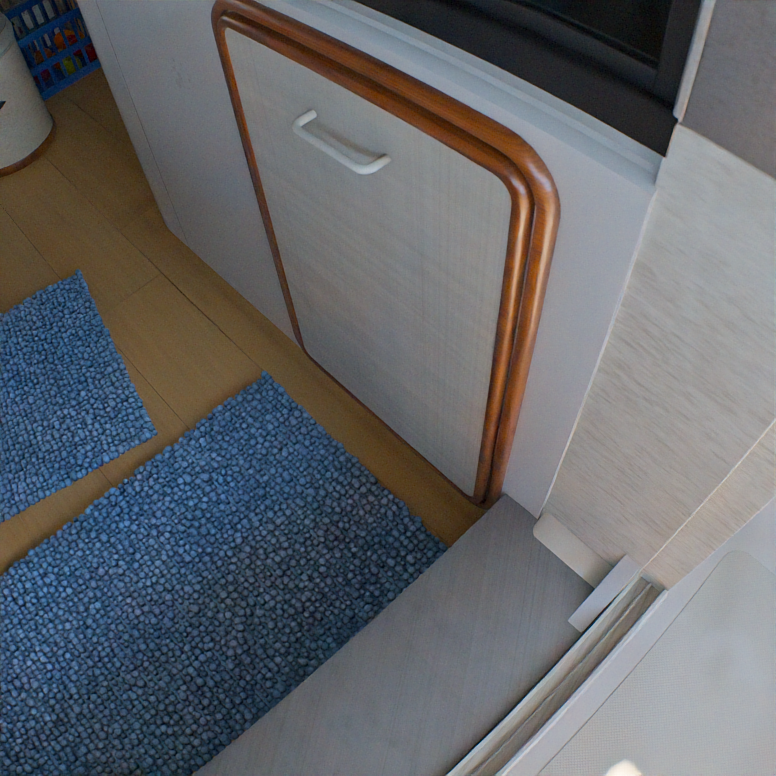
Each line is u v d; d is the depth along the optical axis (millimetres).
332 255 920
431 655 917
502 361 755
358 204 774
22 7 2016
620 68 436
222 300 1546
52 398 1423
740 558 1151
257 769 846
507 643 918
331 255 923
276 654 1117
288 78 704
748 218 420
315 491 1278
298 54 655
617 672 1072
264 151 868
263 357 1456
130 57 1053
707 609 1110
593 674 865
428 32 536
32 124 1827
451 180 613
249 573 1193
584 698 1055
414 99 580
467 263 684
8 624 1159
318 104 695
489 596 956
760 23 324
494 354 754
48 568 1214
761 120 365
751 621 1088
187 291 1568
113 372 1453
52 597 1196
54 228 1724
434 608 953
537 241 583
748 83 356
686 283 504
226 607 1169
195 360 1465
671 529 746
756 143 379
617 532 855
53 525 1282
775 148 370
